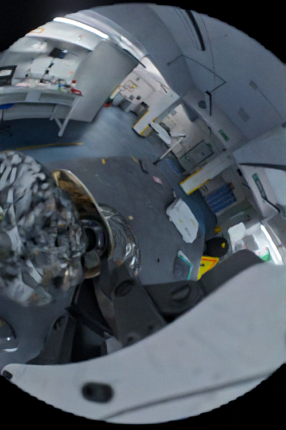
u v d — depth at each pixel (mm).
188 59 1341
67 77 1099
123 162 975
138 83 4846
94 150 2228
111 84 1850
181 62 1549
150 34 603
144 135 4720
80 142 2063
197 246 1163
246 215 4664
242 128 2403
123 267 71
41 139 1457
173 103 3394
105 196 672
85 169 663
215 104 2735
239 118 2119
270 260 1951
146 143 4711
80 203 77
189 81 2438
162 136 685
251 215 4315
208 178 3849
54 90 870
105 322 52
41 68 611
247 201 5533
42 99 888
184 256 884
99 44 694
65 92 1011
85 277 66
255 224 3363
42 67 605
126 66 1476
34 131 1400
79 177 609
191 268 904
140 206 838
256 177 2956
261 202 3093
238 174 5700
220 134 3146
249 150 1666
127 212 728
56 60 635
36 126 1460
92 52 831
